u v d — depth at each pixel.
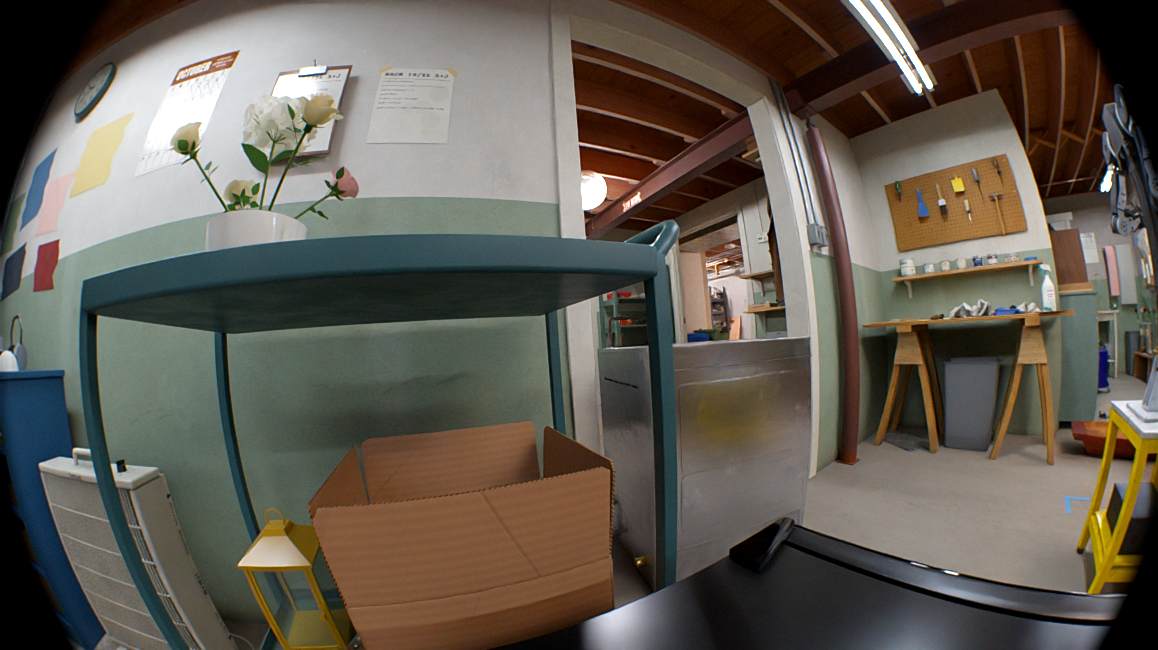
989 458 0.949
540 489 0.375
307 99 0.272
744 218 3.059
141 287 0.148
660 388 0.406
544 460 0.691
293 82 0.551
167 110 0.359
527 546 0.375
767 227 2.831
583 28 1.007
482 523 0.349
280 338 0.611
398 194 0.731
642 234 0.499
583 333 0.919
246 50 0.467
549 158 0.900
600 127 2.340
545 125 0.896
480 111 0.814
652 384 0.420
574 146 0.921
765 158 1.484
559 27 0.907
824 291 1.499
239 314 0.321
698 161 2.357
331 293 0.307
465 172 0.801
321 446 0.645
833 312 1.536
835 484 1.284
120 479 0.219
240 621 0.457
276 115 0.315
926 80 0.877
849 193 1.775
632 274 0.373
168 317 0.238
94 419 0.112
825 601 0.186
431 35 0.737
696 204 3.843
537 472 0.697
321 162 0.640
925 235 1.556
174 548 0.302
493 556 0.357
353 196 0.526
